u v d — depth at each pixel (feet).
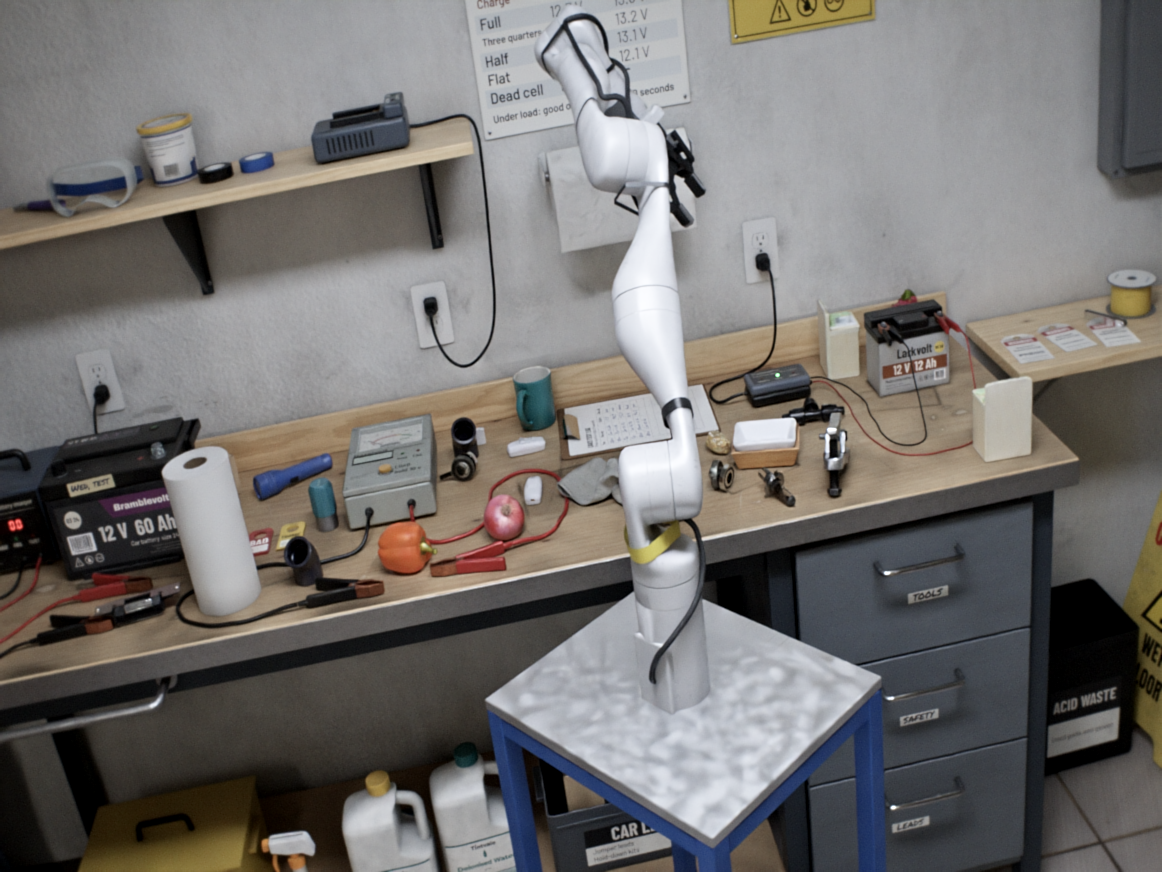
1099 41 8.210
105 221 7.072
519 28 7.718
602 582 6.860
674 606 5.373
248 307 8.161
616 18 7.768
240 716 9.283
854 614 7.201
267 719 9.321
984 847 7.990
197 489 6.605
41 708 6.874
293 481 8.133
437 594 6.771
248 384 8.353
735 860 8.174
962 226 8.573
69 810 9.404
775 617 7.210
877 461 7.288
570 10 6.300
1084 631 9.729
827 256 8.532
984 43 8.122
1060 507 9.510
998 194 8.519
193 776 9.426
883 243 8.547
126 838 8.178
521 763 5.985
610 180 5.584
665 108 8.026
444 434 8.526
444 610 6.802
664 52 7.881
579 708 5.696
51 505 7.310
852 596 7.154
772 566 7.082
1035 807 7.999
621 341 5.423
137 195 7.362
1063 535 9.607
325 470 8.307
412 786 9.304
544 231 8.225
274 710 9.300
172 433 7.522
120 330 8.108
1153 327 8.295
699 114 8.068
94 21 7.398
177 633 6.809
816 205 8.389
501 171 8.045
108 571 7.484
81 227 7.067
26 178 7.679
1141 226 8.738
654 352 5.319
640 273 5.404
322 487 7.461
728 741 5.343
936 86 8.190
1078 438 9.306
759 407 8.147
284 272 8.107
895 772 7.667
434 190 7.998
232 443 8.418
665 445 5.244
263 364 8.315
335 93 7.735
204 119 7.691
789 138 8.198
